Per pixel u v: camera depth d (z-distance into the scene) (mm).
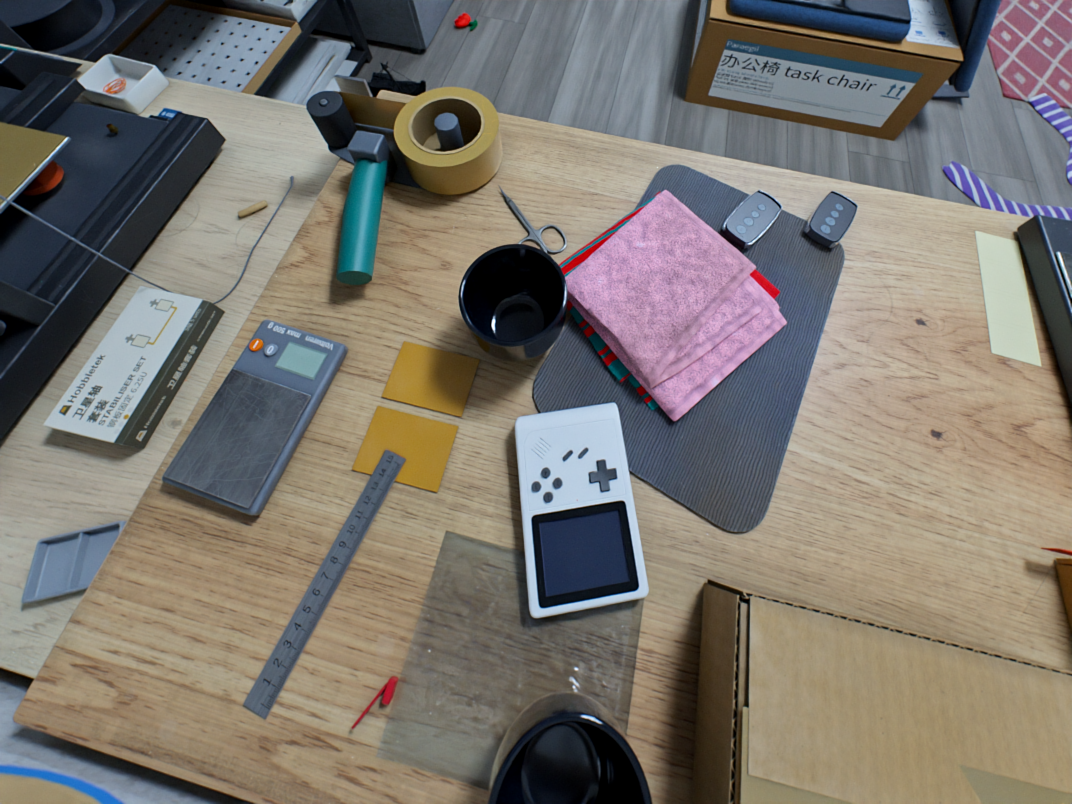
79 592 401
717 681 301
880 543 385
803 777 254
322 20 1746
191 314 491
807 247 512
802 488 402
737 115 1685
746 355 444
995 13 1281
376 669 338
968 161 1615
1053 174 1600
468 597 359
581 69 1772
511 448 410
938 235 529
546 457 387
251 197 595
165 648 340
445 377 436
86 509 429
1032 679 278
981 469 414
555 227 515
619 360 439
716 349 443
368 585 361
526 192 539
